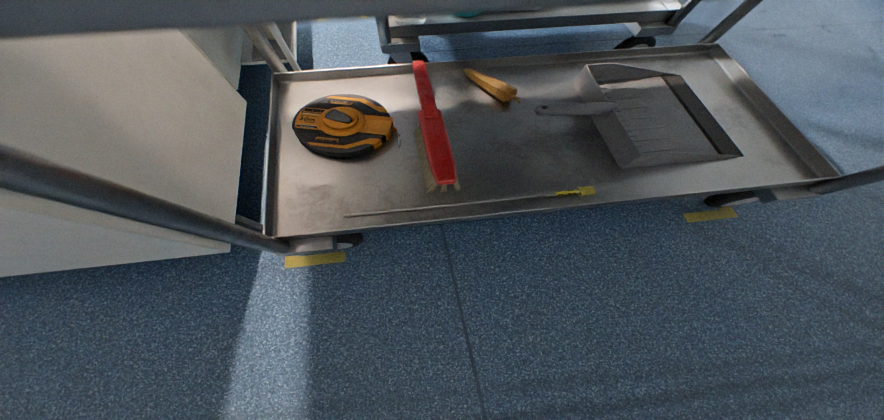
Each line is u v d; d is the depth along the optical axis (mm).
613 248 558
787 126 488
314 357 469
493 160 464
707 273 540
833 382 467
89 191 163
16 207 215
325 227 410
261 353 470
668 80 539
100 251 355
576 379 463
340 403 443
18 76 229
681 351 483
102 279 516
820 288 532
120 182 296
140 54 349
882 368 477
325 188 437
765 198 466
